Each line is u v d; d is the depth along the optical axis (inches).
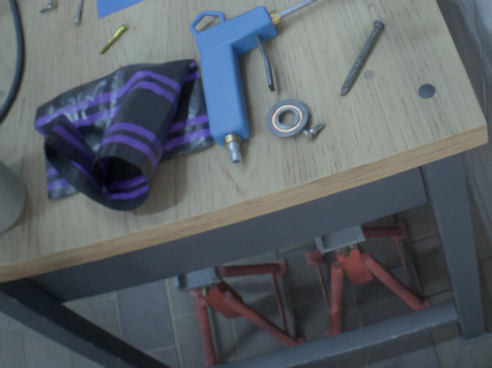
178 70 28.69
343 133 26.72
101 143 25.80
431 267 57.31
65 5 33.31
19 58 31.63
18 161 28.78
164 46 30.67
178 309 59.14
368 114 26.96
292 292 58.32
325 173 25.94
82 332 37.03
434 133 25.99
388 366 53.23
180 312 58.95
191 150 27.30
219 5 31.34
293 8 29.66
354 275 53.35
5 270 26.44
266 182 26.18
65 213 26.95
